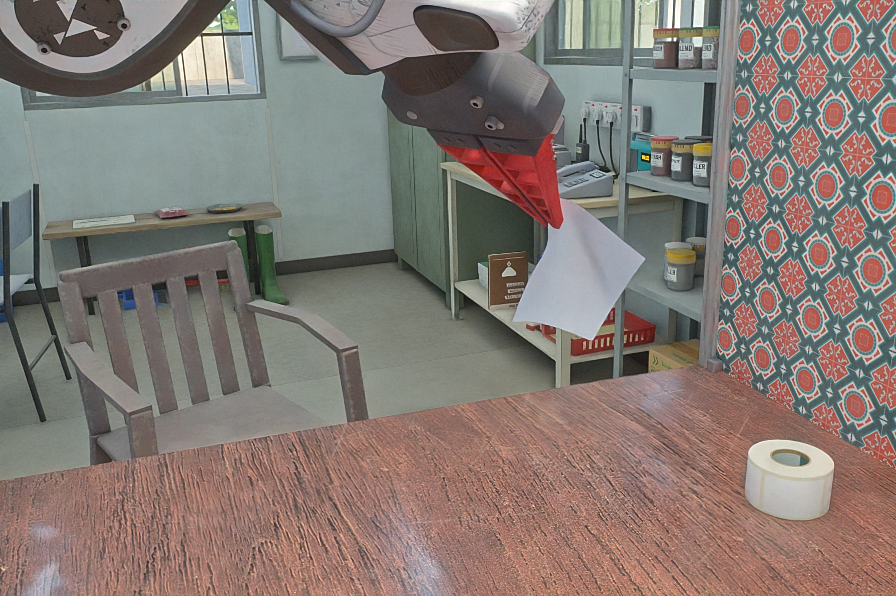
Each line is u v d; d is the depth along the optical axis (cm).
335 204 476.0
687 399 122.4
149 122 430.5
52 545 90.9
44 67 27.8
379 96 467.8
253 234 430.3
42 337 382.9
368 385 316.5
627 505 95.1
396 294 431.6
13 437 282.7
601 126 335.3
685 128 282.9
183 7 27.5
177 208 425.5
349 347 175.3
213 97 437.8
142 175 436.3
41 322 404.6
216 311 201.4
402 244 460.7
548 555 86.3
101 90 29.8
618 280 52.6
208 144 443.4
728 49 118.8
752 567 83.3
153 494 100.7
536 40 380.2
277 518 94.7
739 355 127.6
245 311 205.1
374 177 479.5
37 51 27.3
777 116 113.2
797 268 113.1
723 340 131.1
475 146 43.4
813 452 94.6
